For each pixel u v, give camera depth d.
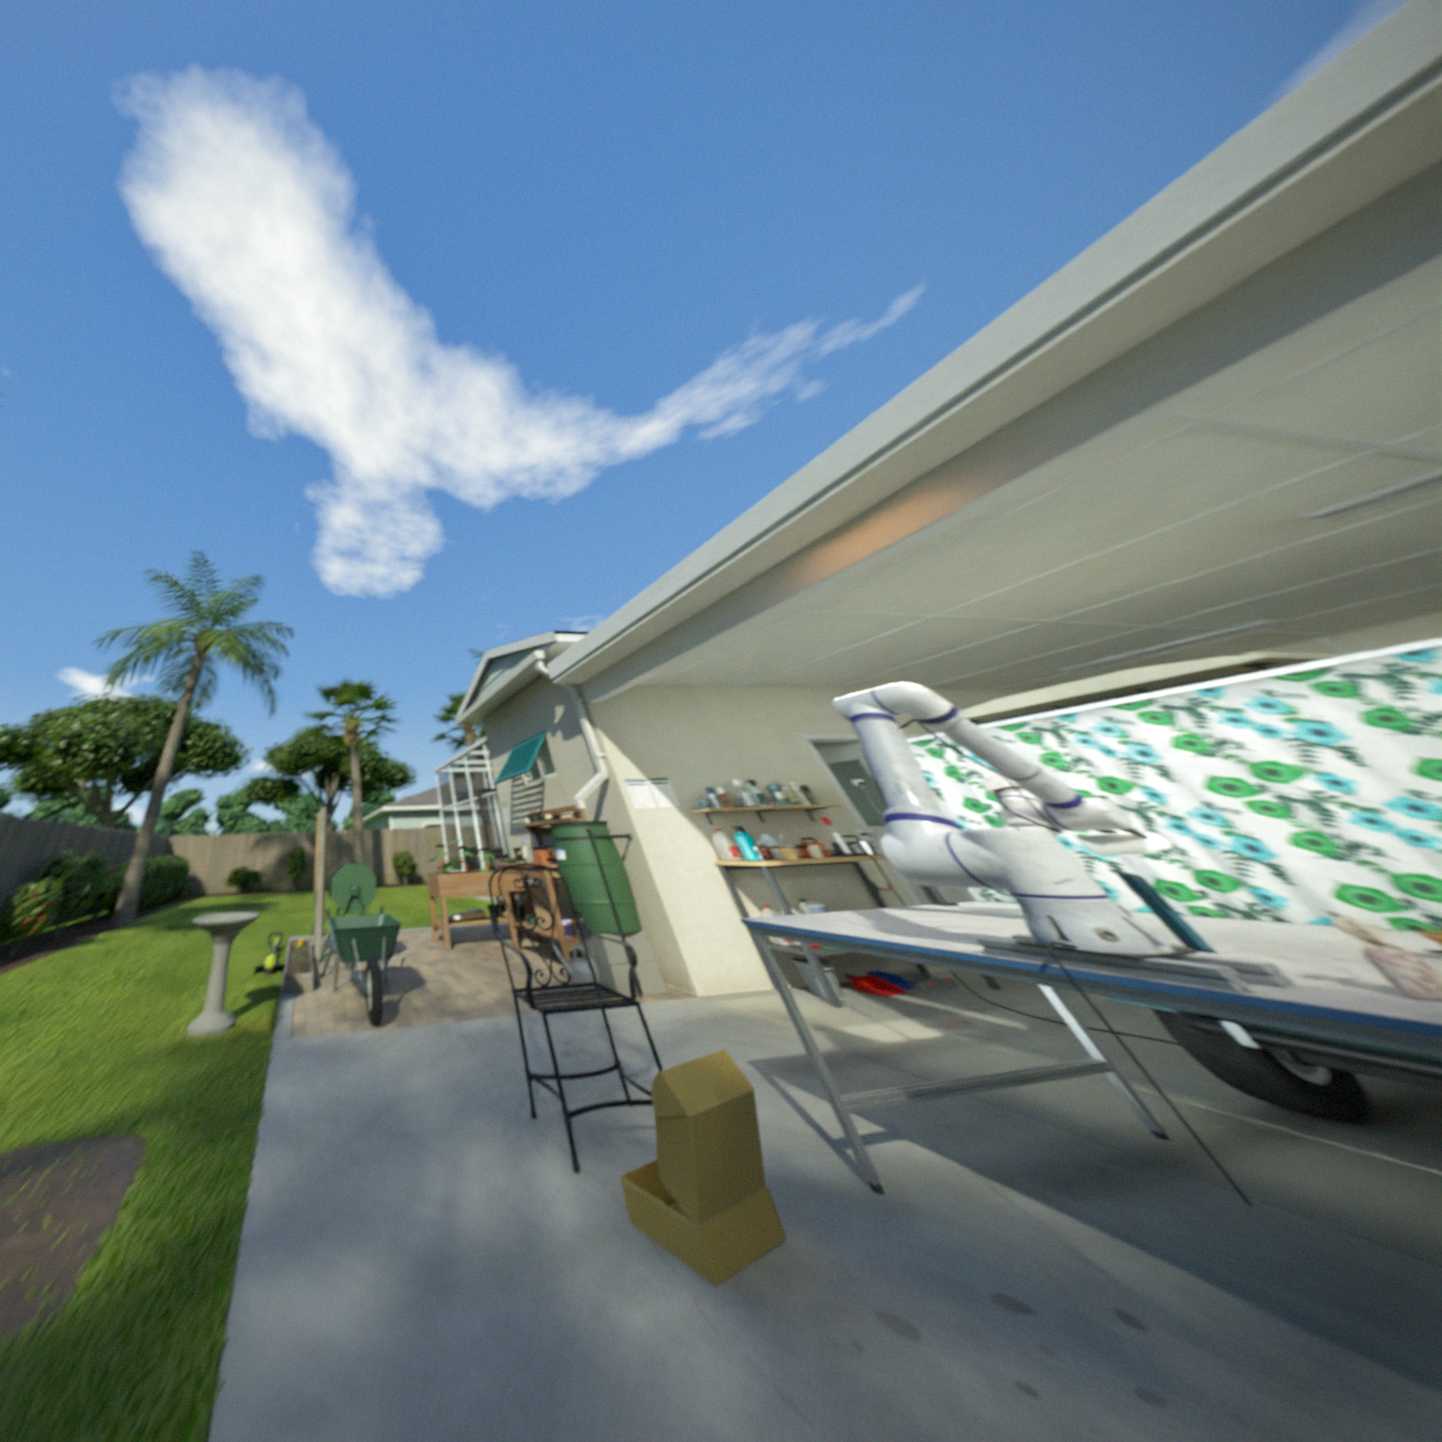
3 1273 1.208
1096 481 2.171
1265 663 1.863
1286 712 1.403
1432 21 1.020
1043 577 3.002
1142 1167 1.415
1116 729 1.696
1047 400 1.739
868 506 2.275
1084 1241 1.174
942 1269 1.115
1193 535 2.620
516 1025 2.727
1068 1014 1.732
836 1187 1.386
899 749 1.506
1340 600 3.508
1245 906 1.444
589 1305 1.064
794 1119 1.723
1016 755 1.448
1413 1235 1.153
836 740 4.714
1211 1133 1.553
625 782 4.021
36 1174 1.588
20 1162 1.655
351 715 15.007
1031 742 1.889
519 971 3.881
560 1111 1.836
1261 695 1.442
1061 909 1.063
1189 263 1.330
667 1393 0.889
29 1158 1.676
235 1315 1.075
